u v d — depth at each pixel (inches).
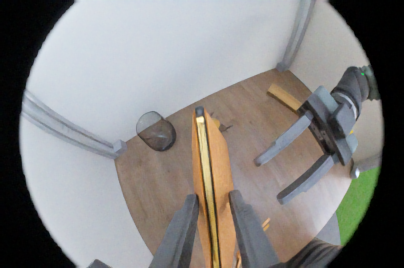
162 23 5.97
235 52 11.62
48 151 4.17
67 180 5.38
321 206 8.40
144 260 7.18
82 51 4.04
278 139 5.05
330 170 9.91
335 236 16.78
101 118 9.78
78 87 5.77
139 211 11.42
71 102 6.07
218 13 6.71
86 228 4.51
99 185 9.30
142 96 10.99
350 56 4.41
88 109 7.94
